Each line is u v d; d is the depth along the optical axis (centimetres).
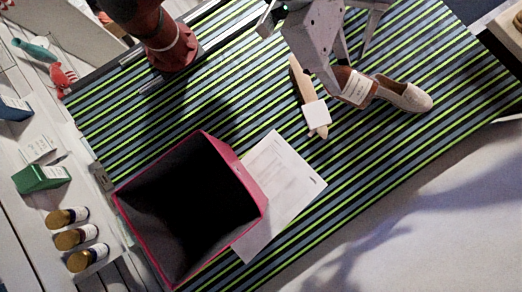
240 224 58.3
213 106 79.1
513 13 76.6
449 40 79.1
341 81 41.4
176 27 69.8
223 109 78.8
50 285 65.7
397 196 83.5
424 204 67.5
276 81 79.5
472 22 170.9
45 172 73.1
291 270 82.3
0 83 92.6
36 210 74.1
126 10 48.0
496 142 76.6
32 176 70.3
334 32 33.5
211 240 72.0
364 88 41.8
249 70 80.4
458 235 49.0
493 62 77.6
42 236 71.1
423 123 75.7
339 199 73.5
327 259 73.3
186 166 66.0
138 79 81.4
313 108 68.9
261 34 34.0
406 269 48.9
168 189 70.8
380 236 66.3
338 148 75.6
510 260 38.3
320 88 78.6
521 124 78.4
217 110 78.8
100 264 76.2
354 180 74.1
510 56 78.8
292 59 71.2
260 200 53.3
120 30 161.3
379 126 76.1
